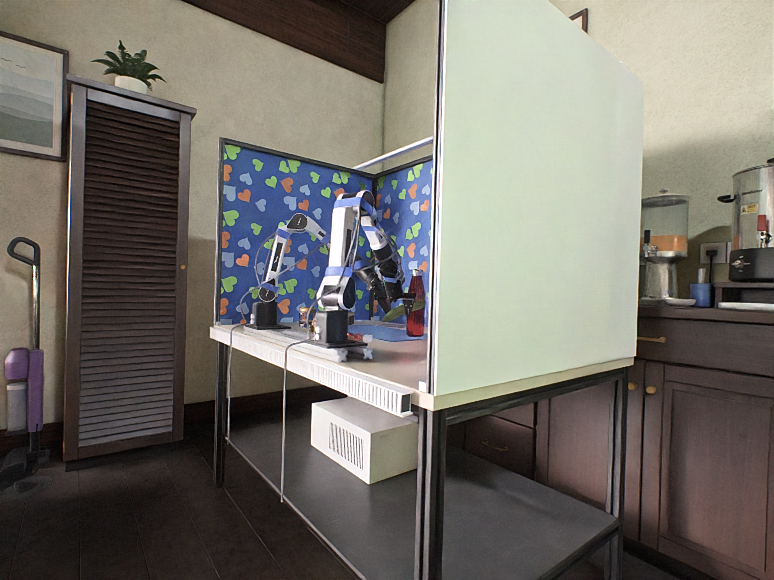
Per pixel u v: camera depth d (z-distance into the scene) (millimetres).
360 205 1068
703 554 1233
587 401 1519
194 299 2594
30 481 1805
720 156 1648
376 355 1125
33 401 1971
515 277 850
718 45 1660
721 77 1651
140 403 2046
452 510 1251
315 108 3086
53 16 2141
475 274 770
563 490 1591
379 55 3435
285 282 2020
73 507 1616
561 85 945
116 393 1982
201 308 2621
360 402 1771
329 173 2161
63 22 2167
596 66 1049
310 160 2073
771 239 1279
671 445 1303
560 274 962
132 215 2006
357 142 3325
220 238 1806
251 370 2830
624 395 1251
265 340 1365
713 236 1662
